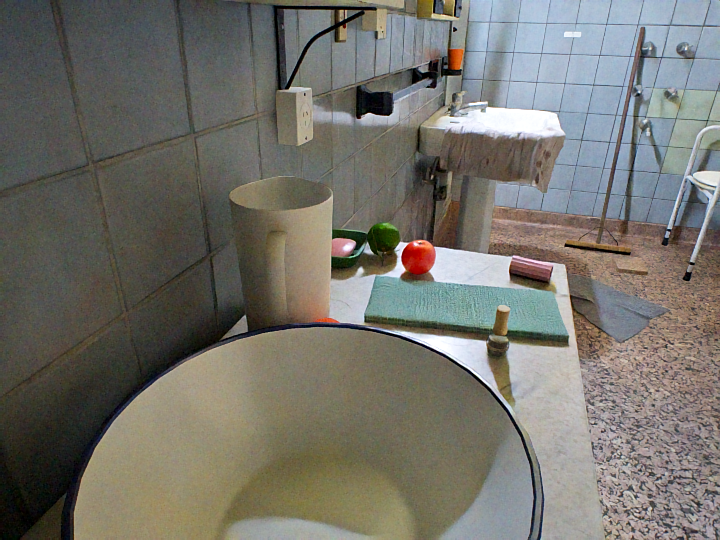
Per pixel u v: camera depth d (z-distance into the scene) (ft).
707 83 8.559
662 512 4.260
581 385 1.885
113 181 1.512
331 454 1.544
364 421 1.567
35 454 1.387
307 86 2.773
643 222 9.808
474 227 7.142
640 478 4.581
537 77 9.284
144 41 1.550
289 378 1.601
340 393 1.606
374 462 1.509
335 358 1.621
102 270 1.523
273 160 2.512
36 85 1.228
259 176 2.393
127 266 1.623
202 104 1.880
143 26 1.537
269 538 1.288
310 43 2.334
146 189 1.656
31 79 1.213
